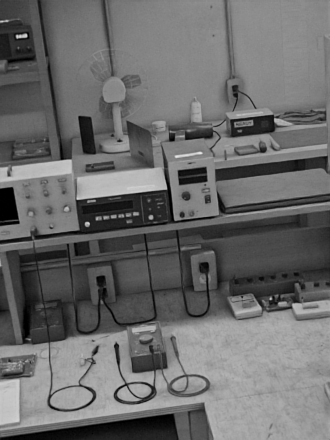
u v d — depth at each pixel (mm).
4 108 4211
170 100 4290
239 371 2176
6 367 2255
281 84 4322
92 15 4091
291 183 2433
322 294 2466
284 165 4487
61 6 4059
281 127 4116
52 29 4095
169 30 4159
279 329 2359
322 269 2692
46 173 2244
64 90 4211
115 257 2586
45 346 2392
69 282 2617
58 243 2290
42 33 4095
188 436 3468
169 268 2637
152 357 2172
